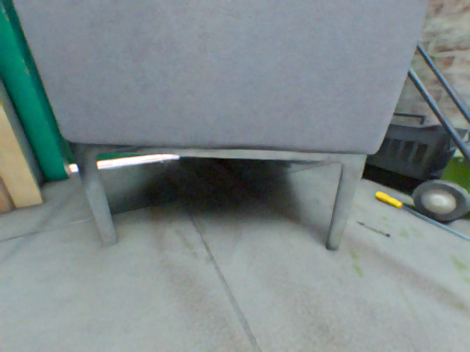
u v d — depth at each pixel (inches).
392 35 12.49
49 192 30.48
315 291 16.88
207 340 13.30
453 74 36.48
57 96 14.39
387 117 14.77
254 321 14.50
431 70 39.12
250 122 14.96
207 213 26.89
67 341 12.95
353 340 13.61
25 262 18.48
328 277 18.22
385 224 26.10
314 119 14.80
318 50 12.86
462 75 35.55
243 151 16.58
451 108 37.59
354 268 19.28
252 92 14.02
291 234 23.56
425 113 40.91
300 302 15.95
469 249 22.33
